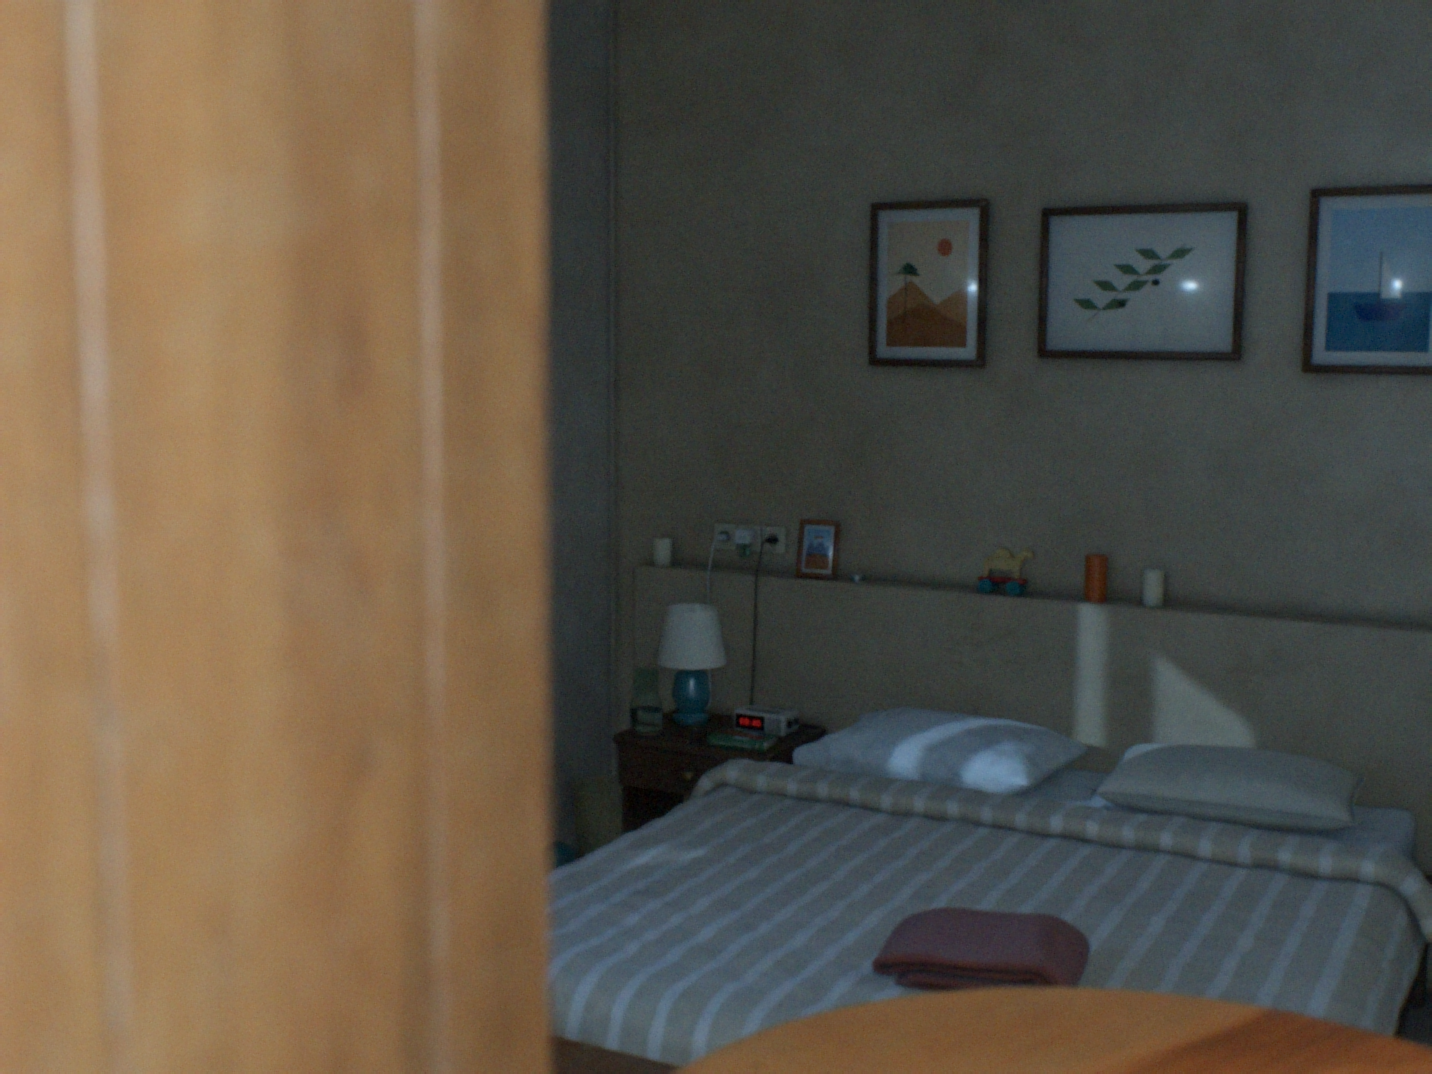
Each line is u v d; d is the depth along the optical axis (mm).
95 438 696
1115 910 3340
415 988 924
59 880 699
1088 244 4578
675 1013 2880
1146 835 3718
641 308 5299
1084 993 2010
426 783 921
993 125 4692
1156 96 4472
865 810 4042
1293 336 4372
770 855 3688
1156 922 3277
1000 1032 1897
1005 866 3608
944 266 4781
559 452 5136
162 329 723
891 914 3318
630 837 3780
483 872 962
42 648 675
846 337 4975
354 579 847
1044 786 4380
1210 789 3998
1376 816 4112
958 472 4854
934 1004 1974
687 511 5300
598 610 5400
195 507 747
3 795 663
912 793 4003
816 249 4990
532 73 955
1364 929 3238
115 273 699
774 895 3430
